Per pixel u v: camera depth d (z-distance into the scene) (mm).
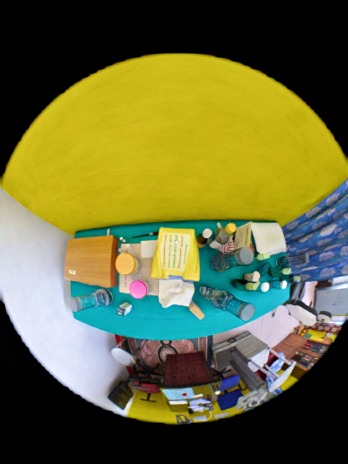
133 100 66
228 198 428
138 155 216
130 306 418
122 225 578
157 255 388
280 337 853
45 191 169
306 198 304
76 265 419
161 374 700
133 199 398
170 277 429
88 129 90
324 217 215
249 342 752
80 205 347
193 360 780
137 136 161
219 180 327
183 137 179
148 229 573
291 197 344
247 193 384
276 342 821
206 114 114
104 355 487
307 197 292
